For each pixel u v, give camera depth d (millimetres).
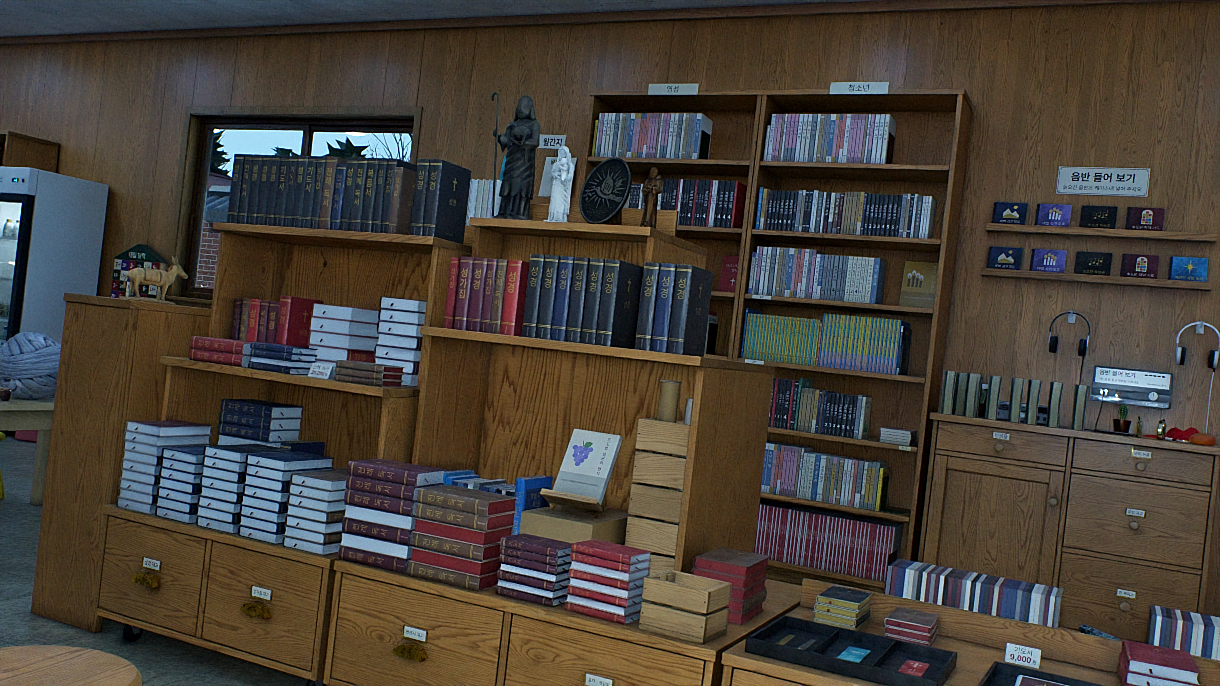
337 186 3042
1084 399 4184
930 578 2618
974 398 4354
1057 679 2149
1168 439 4125
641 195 5221
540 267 2717
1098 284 4582
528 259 3045
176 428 2937
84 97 7424
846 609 2426
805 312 5110
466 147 6024
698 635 2195
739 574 2405
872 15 5064
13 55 7777
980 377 4463
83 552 3055
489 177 5948
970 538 4333
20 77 7731
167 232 7009
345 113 6405
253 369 2908
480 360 3036
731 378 2658
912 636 2366
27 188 6688
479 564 2430
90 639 2960
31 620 3069
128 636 2963
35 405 4042
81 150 7409
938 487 4389
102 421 3049
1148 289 4497
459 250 2956
